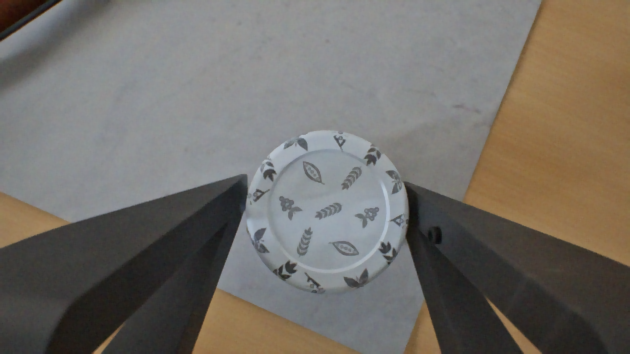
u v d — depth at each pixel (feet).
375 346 0.474
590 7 0.556
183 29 0.509
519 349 0.261
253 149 0.495
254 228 0.315
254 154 0.494
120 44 0.501
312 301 0.476
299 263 0.315
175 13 0.511
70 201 0.473
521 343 0.489
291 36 0.518
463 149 0.513
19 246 0.183
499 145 0.521
